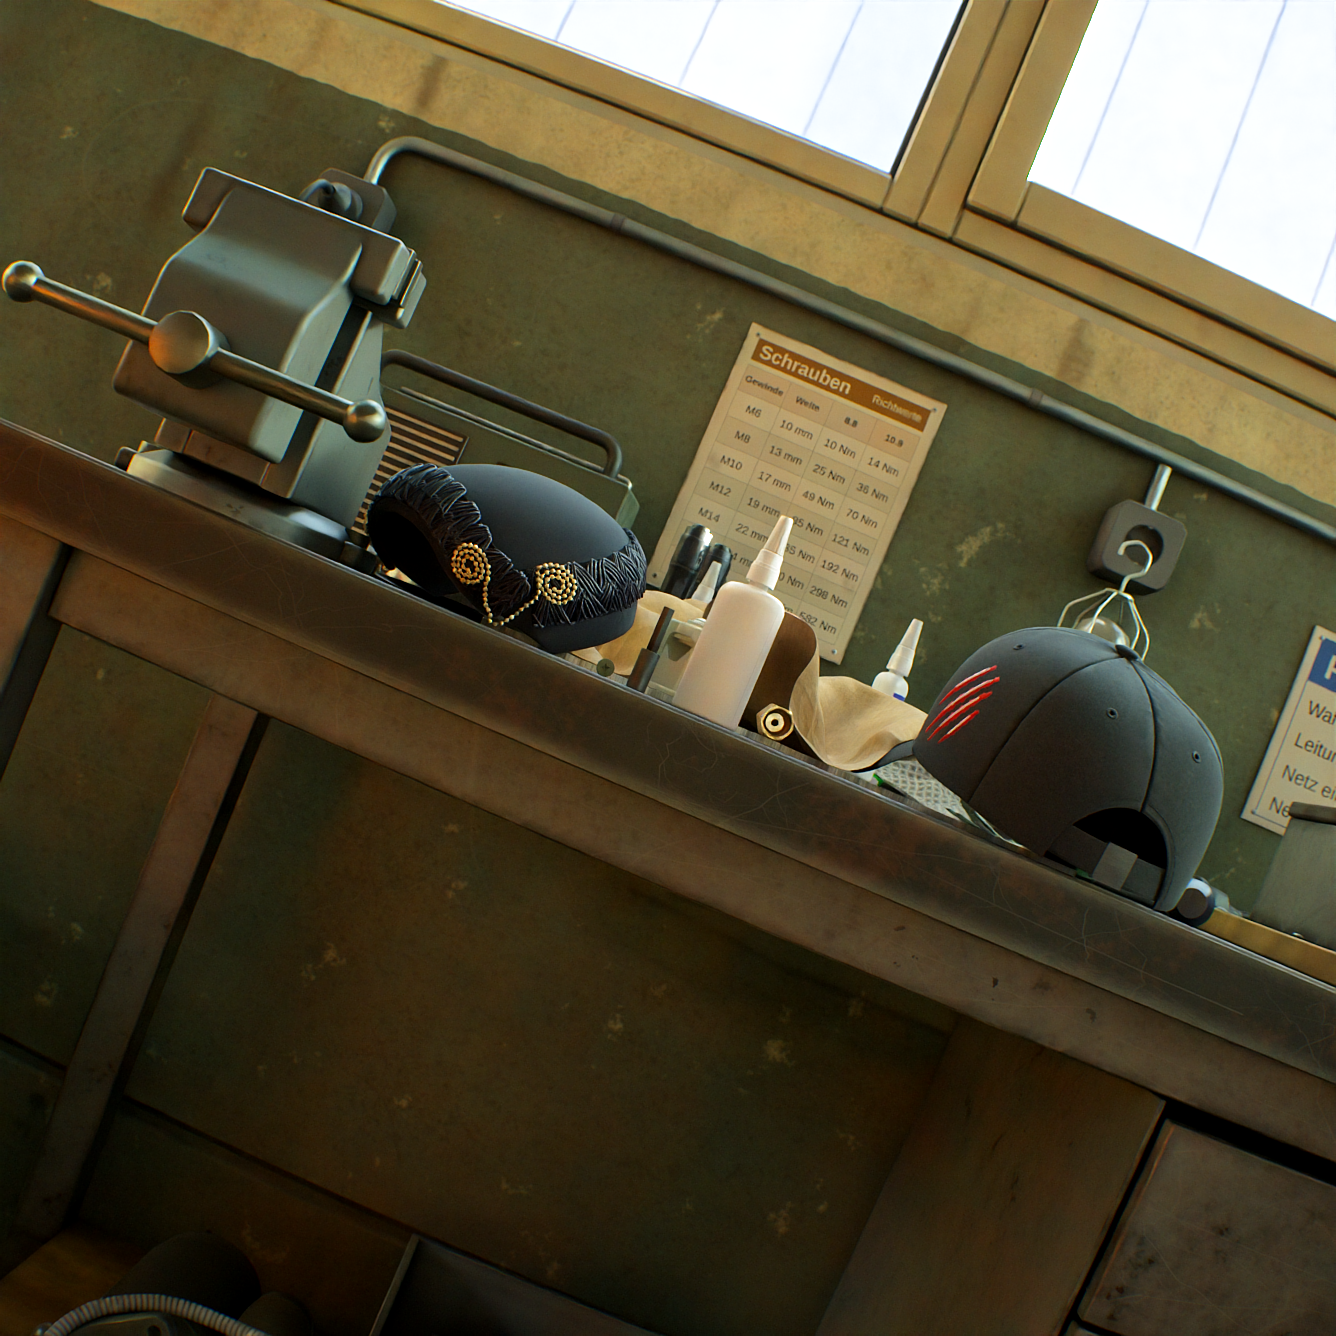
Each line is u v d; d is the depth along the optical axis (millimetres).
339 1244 1608
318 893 1615
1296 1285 887
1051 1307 923
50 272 1628
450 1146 1609
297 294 834
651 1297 1605
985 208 1679
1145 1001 856
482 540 896
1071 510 1615
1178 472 1615
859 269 1621
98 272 1627
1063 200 1676
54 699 1620
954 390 1618
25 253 1628
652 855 912
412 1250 1389
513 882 1613
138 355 823
